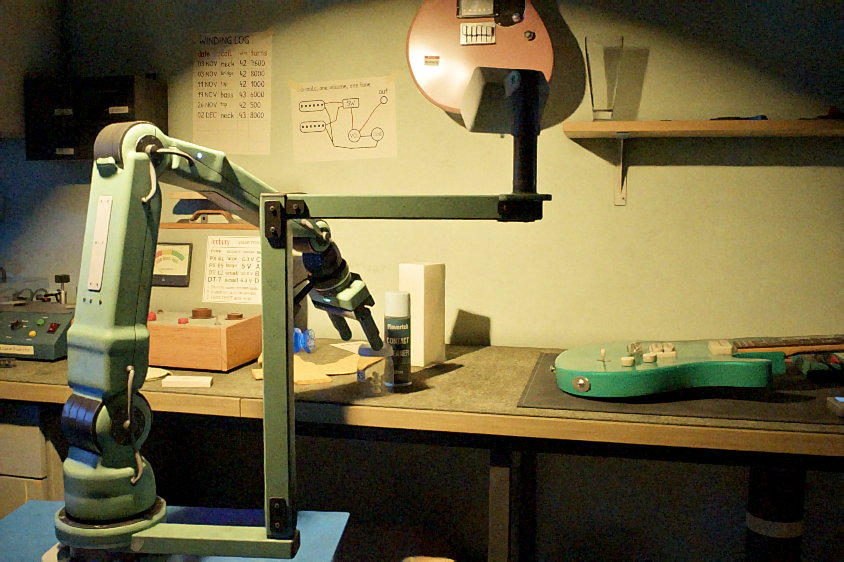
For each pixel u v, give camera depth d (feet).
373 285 6.535
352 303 4.335
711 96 5.827
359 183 6.480
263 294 3.153
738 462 4.230
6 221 7.257
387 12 6.299
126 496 3.298
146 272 3.357
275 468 3.219
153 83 6.555
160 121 6.676
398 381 4.957
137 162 3.290
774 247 5.828
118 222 3.268
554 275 6.203
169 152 3.375
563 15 6.005
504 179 6.219
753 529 5.214
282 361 3.174
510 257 6.266
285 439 3.204
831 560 5.939
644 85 5.924
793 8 5.646
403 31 6.285
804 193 5.747
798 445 4.021
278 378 3.182
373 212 3.111
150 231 3.360
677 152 5.917
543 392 4.776
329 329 6.655
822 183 5.714
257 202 3.848
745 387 4.901
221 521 4.157
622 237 6.063
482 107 3.158
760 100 5.755
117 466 3.300
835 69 5.623
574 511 6.341
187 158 3.460
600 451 4.388
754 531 5.207
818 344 4.655
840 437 3.973
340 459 6.742
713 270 5.938
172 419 4.958
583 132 5.522
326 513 4.277
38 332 5.683
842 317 5.767
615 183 6.028
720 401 4.563
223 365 5.262
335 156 6.500
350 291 4.343
